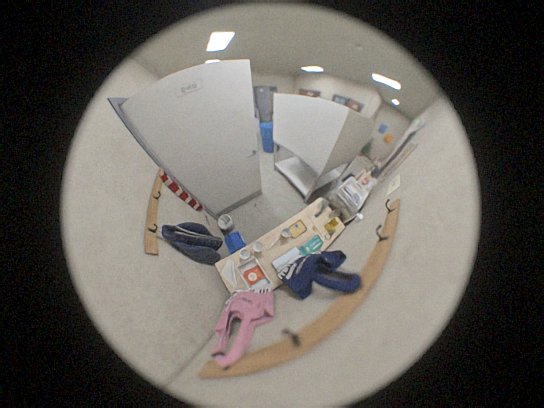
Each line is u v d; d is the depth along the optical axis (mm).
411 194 177
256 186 1739
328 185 2197
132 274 103
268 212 1872
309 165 1293
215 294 496
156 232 314
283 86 2315
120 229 117
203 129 583
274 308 341
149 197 338
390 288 80
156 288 169
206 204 1330
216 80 294
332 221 798
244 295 406
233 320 343
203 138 650
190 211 849
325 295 241
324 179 1971
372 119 1774
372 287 125
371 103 1038
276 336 155
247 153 1096
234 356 80
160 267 250
